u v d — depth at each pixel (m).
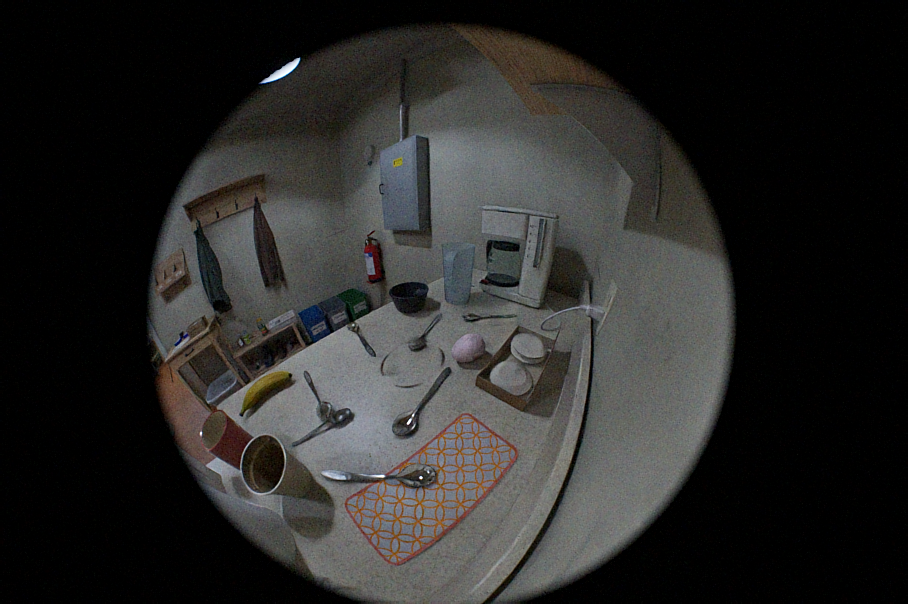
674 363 0.061
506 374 0.339
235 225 0.804
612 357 0.196
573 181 0.488
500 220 0.515
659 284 0.104
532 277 0.540
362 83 0.586
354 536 0.112
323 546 0.084
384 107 0.743
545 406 0.290
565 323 0.511
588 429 0.169
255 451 0.133
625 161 0.100
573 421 0.177
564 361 0.380
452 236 0.993
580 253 0.610
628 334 0.164
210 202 0.501
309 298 1.672
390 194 1.004
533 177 0.583
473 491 0.179
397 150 0.802
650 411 0.070
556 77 0.068
